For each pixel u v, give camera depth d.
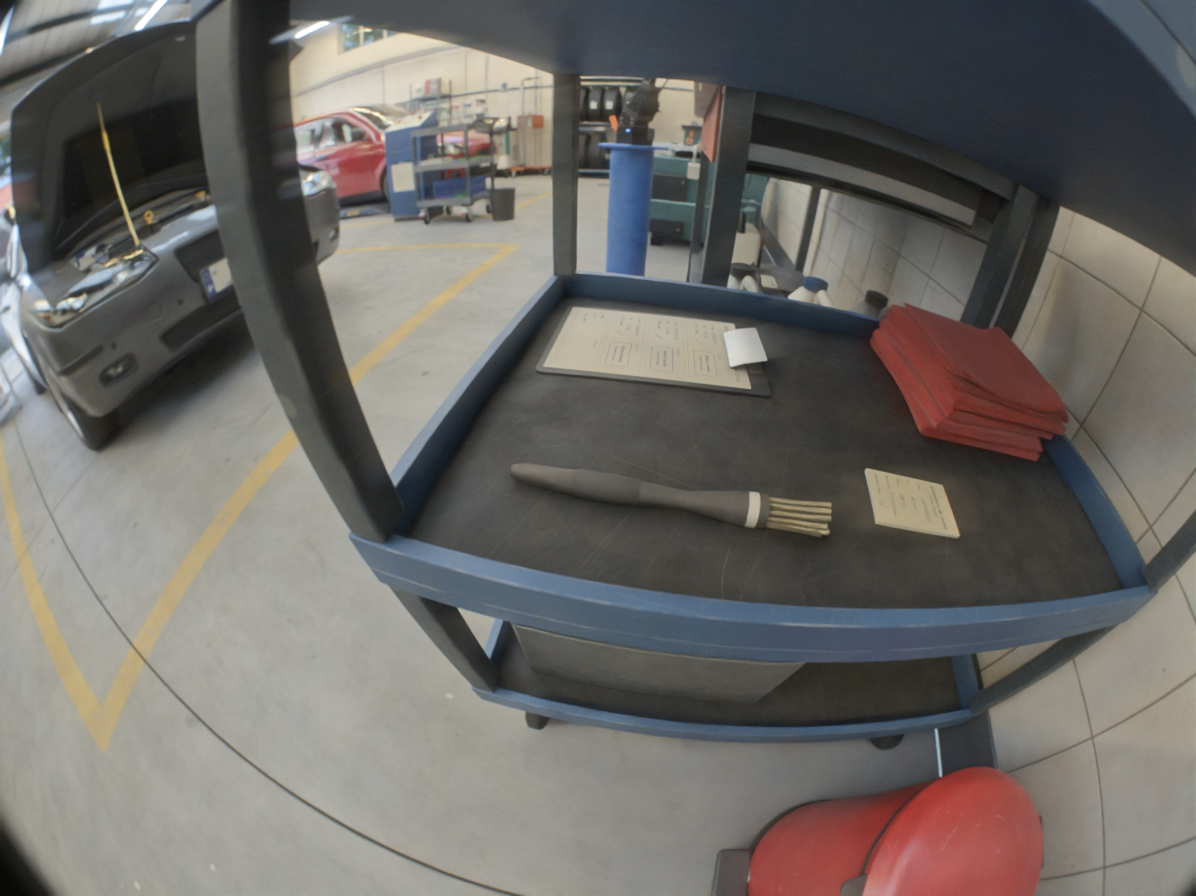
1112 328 0.294
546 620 0.220
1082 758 0.182
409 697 0.570
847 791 0.457
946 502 0.290
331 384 0.153
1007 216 0.441
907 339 0.423
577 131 0.422
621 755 0.535
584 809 0.460
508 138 5.467
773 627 0.188
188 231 0.837
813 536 0.270
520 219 3.225
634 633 0.212
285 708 0.488
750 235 1.324
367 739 0.492
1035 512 0.281
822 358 0.473
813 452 0.339
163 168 0.976
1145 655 0.160
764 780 0.494
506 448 0.324
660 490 0.277
